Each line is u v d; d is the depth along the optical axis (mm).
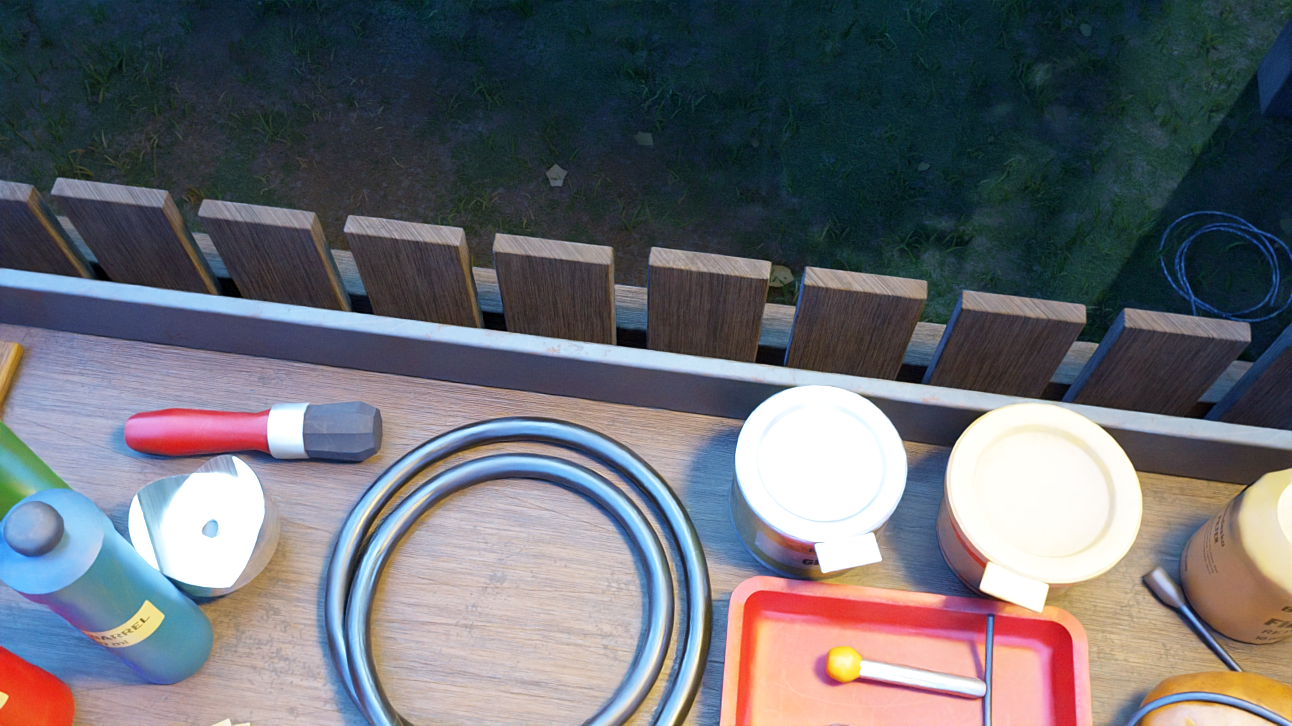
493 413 863
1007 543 734
